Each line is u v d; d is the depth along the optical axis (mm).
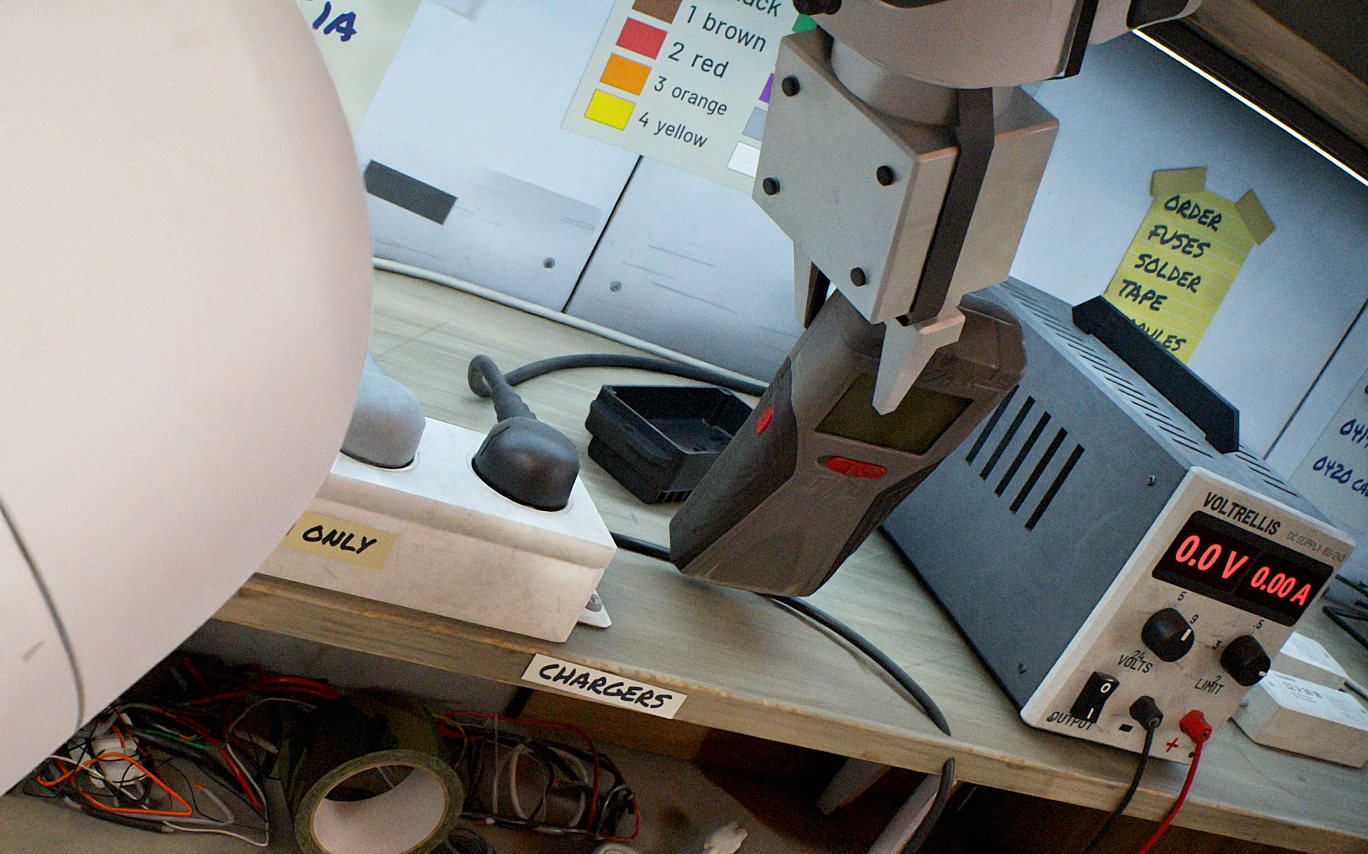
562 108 833
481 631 567
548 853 991
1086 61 871
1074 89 882
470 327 833
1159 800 713
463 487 553
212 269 163
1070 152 908
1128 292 981
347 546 537
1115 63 875
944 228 440
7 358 149
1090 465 687
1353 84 582
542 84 823
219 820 856
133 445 161
